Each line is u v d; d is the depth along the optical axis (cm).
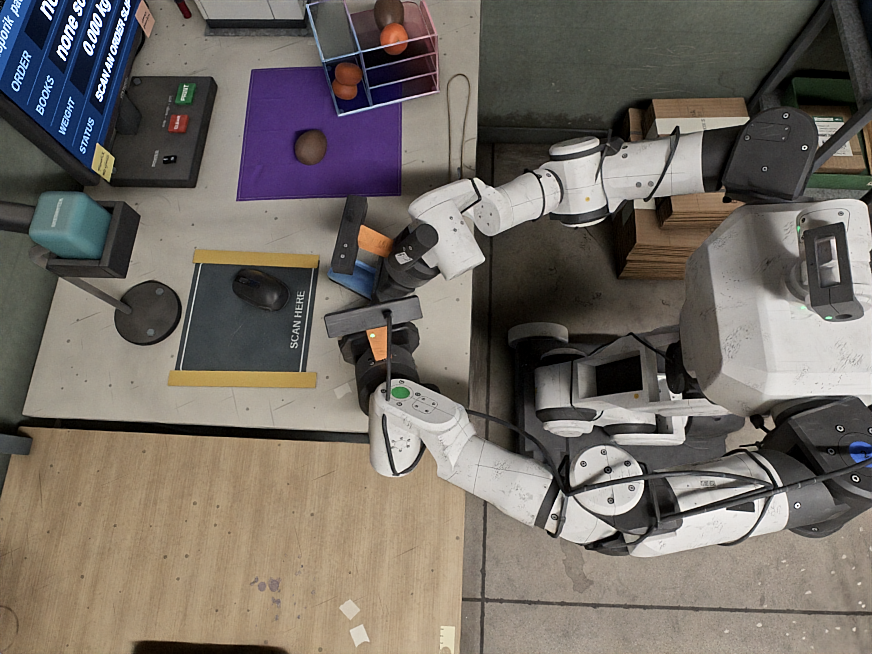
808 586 163.8
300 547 86.2
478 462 61.4
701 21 154.5
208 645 82.2
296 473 89.7
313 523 87.3
